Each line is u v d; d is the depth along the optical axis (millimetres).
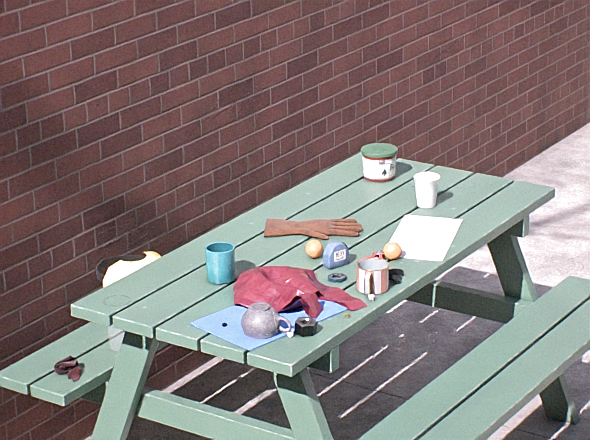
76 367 4736
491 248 5258
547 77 7708
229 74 5574
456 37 6883
